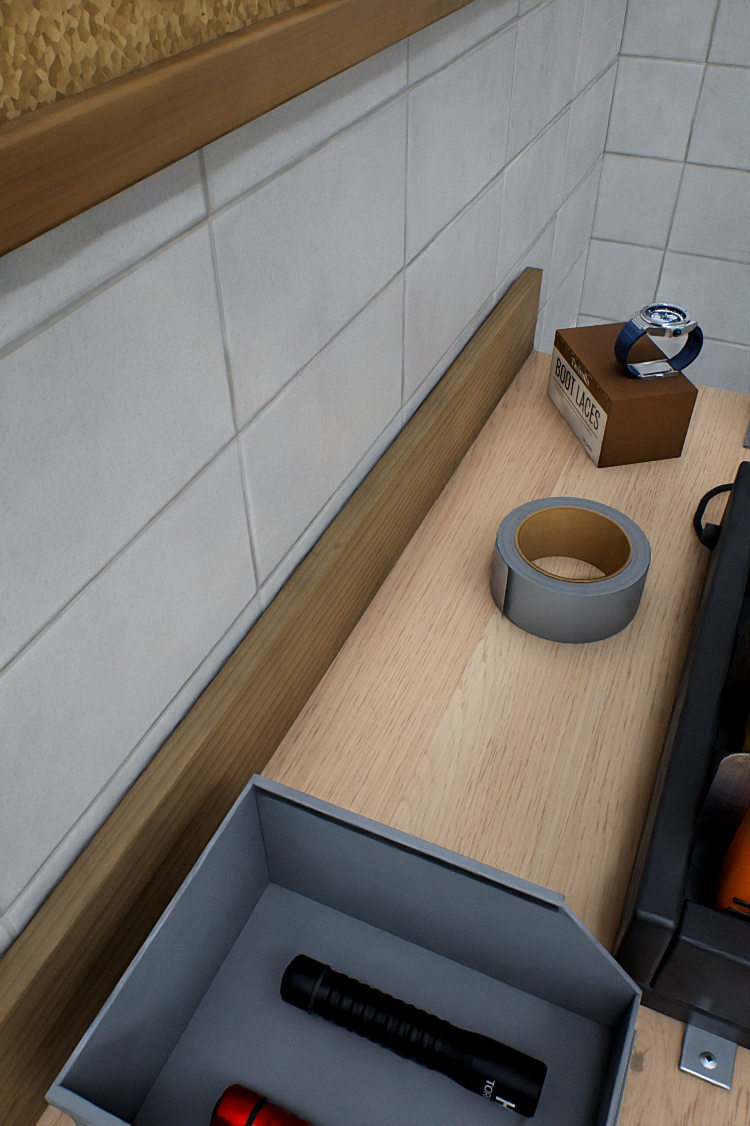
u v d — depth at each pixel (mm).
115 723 414
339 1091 411
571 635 620
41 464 319
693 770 446
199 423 411
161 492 397
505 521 652
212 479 435
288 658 534
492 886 392
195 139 314
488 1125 400
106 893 405
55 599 348
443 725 573
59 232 297
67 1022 404
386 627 639
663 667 609
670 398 746
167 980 394
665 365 769
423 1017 416
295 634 534
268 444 481
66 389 321
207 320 393
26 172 248
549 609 609
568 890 489
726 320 1186
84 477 344
